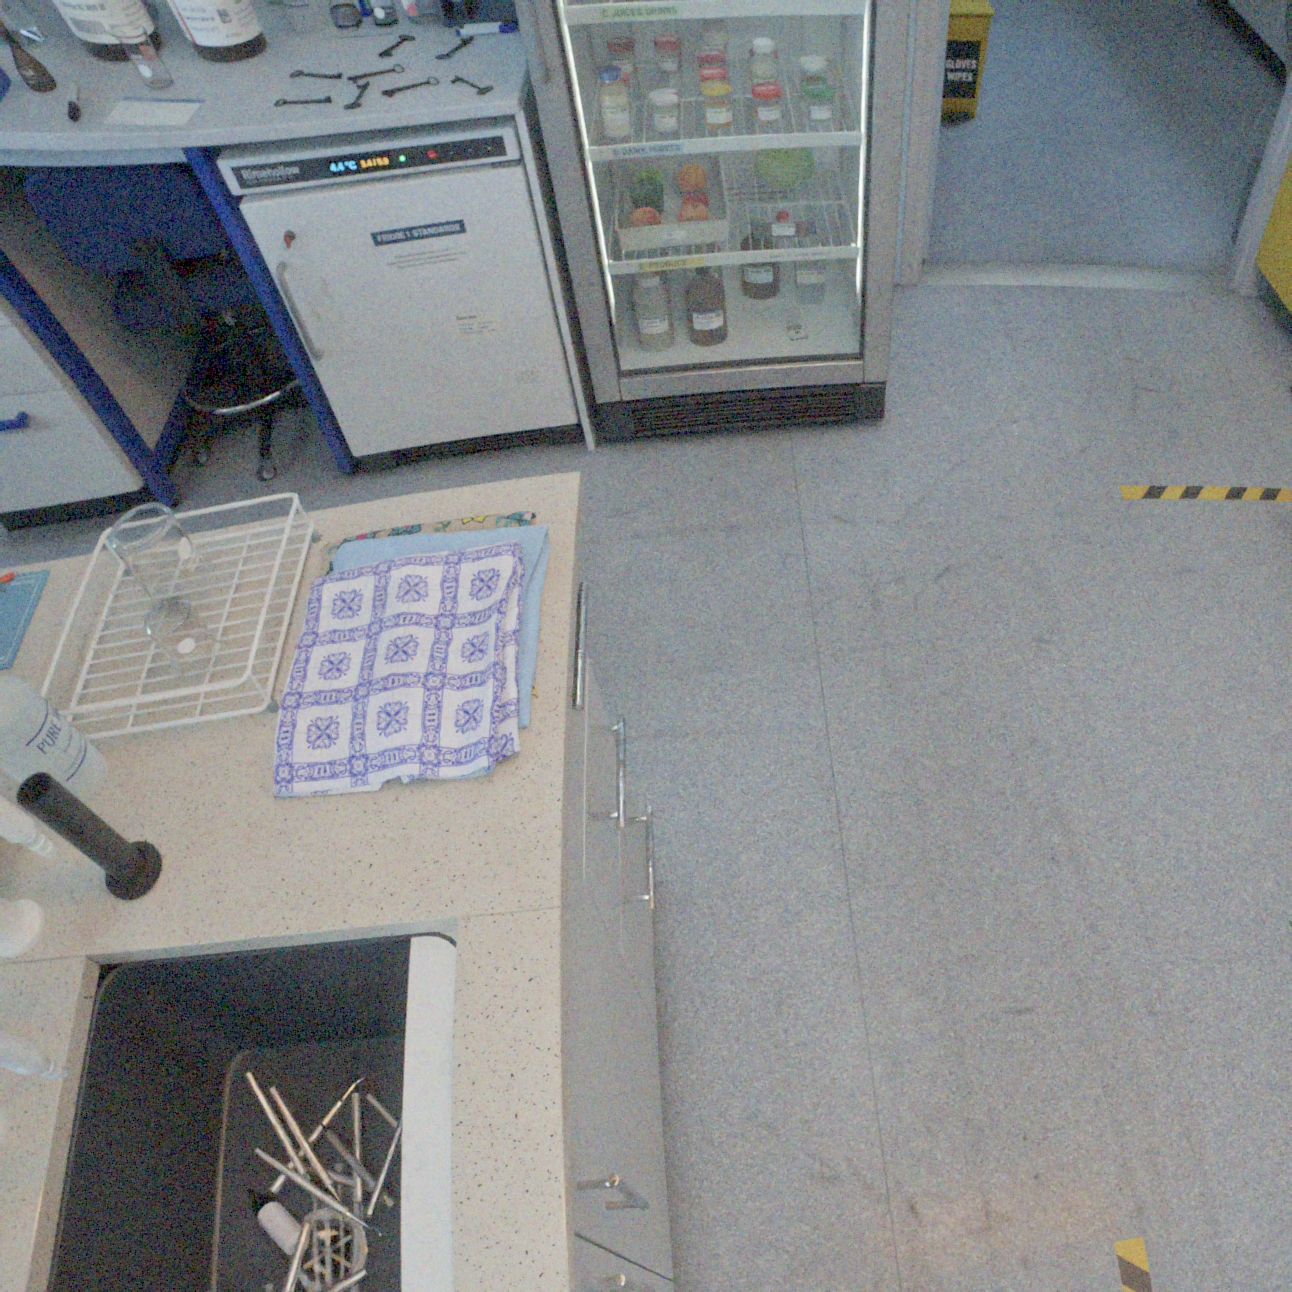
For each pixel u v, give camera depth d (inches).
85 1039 29.49
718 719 77.69
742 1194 62.00
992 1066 66.32
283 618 36.67
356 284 70.76
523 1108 28.65
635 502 88.30
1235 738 78.98
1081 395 98.11
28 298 67.33
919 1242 61.09
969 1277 60.21
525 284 74.24
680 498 88.64
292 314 70.25
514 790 33.39
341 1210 35.38
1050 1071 66.30
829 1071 65.78
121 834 32.09
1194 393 99.69
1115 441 94.90
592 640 80.86
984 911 71.30
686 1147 63.16
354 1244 35.40
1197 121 136.03
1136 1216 62.15
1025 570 86.01
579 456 91.15
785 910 70.75
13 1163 26.68
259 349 87.61
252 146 61.17
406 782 33.40
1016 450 93.36
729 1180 62.35
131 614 35.69
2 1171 26.54
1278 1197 62.82
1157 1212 62.28
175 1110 34.01
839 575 84.83
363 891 31.51
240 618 36.67
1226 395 99.99
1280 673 82.33
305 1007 35.72
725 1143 63.39
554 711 34.88
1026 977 69.20
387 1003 36.28
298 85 60.47
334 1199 35.54
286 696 33.54
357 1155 36.31
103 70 60.58
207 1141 35.84
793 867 72.26
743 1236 60.83
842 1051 66.42
